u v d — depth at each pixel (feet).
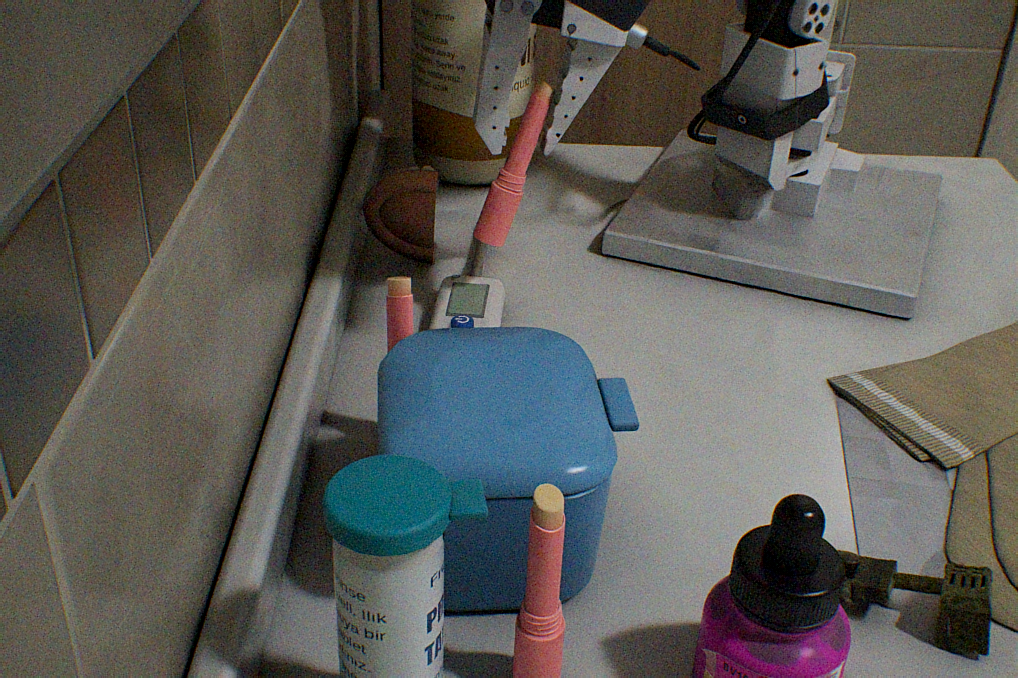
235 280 1.415
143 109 1.033
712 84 3.014
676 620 1.450
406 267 2.205
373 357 1.935
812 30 2.072
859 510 1.642
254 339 1.538
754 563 1.242
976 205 2.543
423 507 1.093
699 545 1.570
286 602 1.451
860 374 1.932
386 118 2.595
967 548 1.571
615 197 2.510
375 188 2.122
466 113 2.413
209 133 1.267
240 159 1.421
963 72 4.529
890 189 2.461
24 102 0.777
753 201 2.283
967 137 4.672
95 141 0.914
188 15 1.181
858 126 4.648
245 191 1.454
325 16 2.056
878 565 1.490
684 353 1.982
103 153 0.932
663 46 1.858
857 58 4.500
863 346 2.024
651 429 1.792
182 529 1.210
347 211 2.140
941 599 1.409
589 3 1.515
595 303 2.116
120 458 1.000
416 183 2.092
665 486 1.674
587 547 1.416
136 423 1.041
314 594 1.465
